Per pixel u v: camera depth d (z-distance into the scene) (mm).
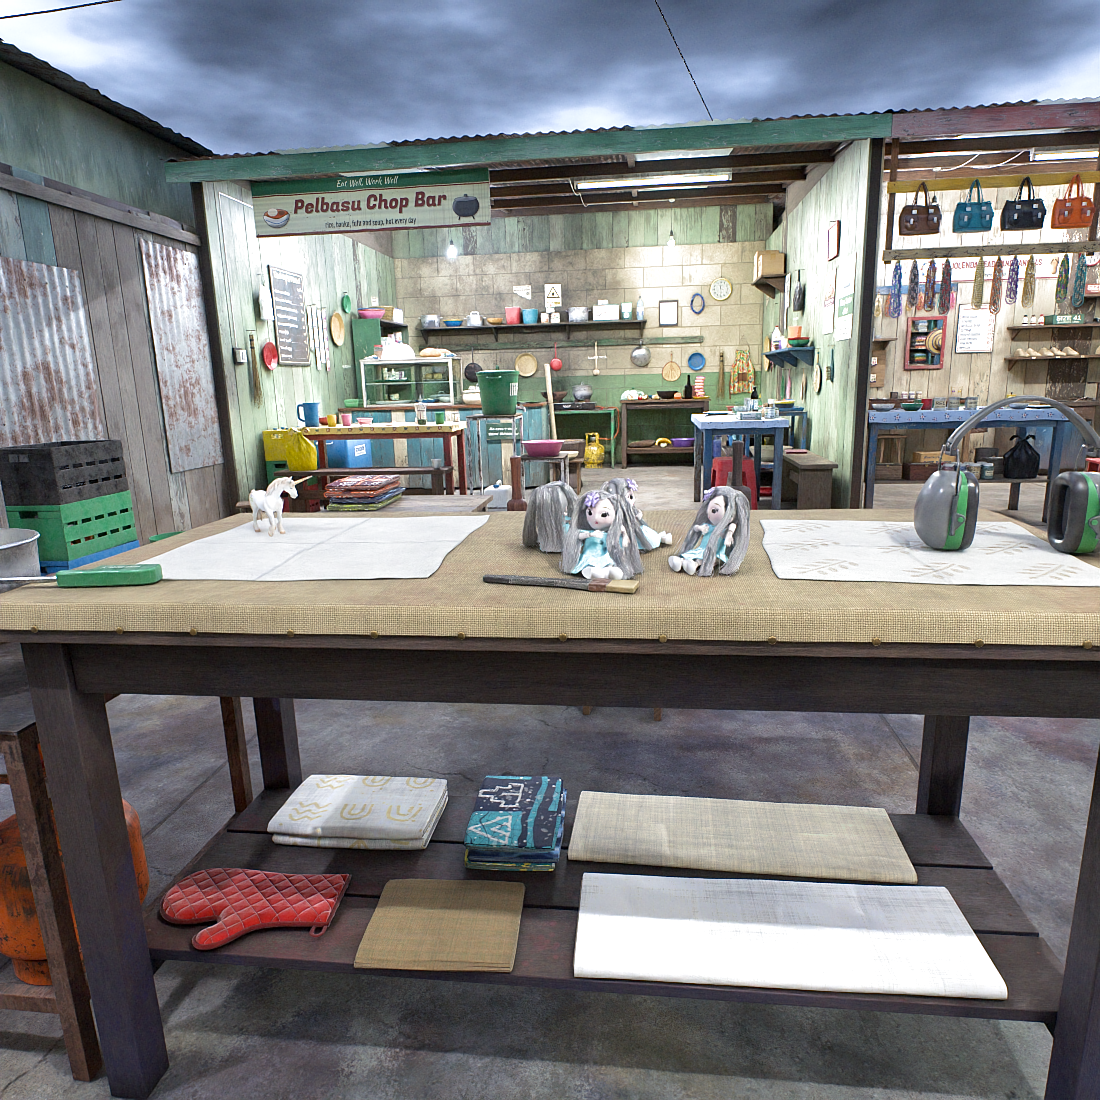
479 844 1298
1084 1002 918
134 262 4689
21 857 1299
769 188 7686
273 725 1564
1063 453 7348
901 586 888
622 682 897
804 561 1014
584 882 1228
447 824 1445
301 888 1227
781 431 5271
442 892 1230
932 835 1367
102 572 980
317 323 7130
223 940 1129
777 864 1267
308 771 2100
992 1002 1000
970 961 1039
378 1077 1162
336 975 1367
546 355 9339
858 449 5138
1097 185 4655
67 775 1011
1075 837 1706
